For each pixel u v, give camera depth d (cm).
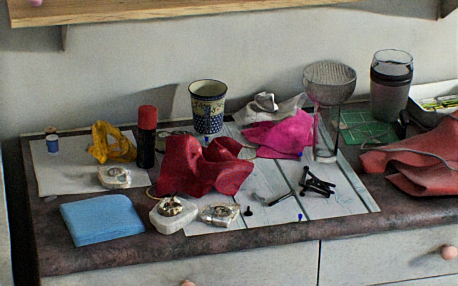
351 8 261.1
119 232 216.7
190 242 216.6
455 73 278.3
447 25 270.6
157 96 259.3
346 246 229.7
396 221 226.5
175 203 222.6
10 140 255.1
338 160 246.7
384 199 232.2
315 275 231.5
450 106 269.9
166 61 255.3
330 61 266.9
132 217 220.7
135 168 241.9
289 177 239.5
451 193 229.4
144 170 241.1
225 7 224.7
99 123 242.4
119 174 235.1
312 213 226.4
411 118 265.1
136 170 241.1
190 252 216.4
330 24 261.8
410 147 246.3
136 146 250.9
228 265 224.1
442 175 235.4
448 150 243.4
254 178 238.8
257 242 219.6
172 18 250.3
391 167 244.6
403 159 241.8
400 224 226.9
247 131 255.8
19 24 215.1
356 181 238.5
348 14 261.7
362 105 272.3
